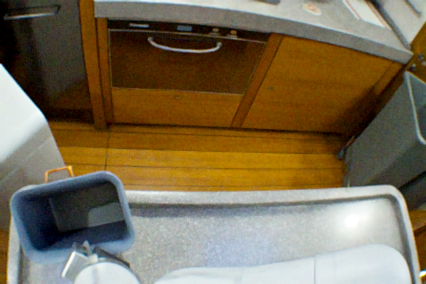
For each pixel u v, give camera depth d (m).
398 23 1.488
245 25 1.242
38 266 0.555
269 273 0.189
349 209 0.792
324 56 1.440
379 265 0.152
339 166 2.035
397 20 1.492
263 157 1.949
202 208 0.716
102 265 0.282
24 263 0.548
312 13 1.340
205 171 1.815
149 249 0.640
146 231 0.661
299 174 1.933
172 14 1.164
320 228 0.745
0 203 0.817
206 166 1.835
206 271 0.214
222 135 1.978
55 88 1.468
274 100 1.729
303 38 1.335
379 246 0.172
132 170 1.725
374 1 1.664
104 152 1.747
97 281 0.241
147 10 1.132
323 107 1.818
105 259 0.304
